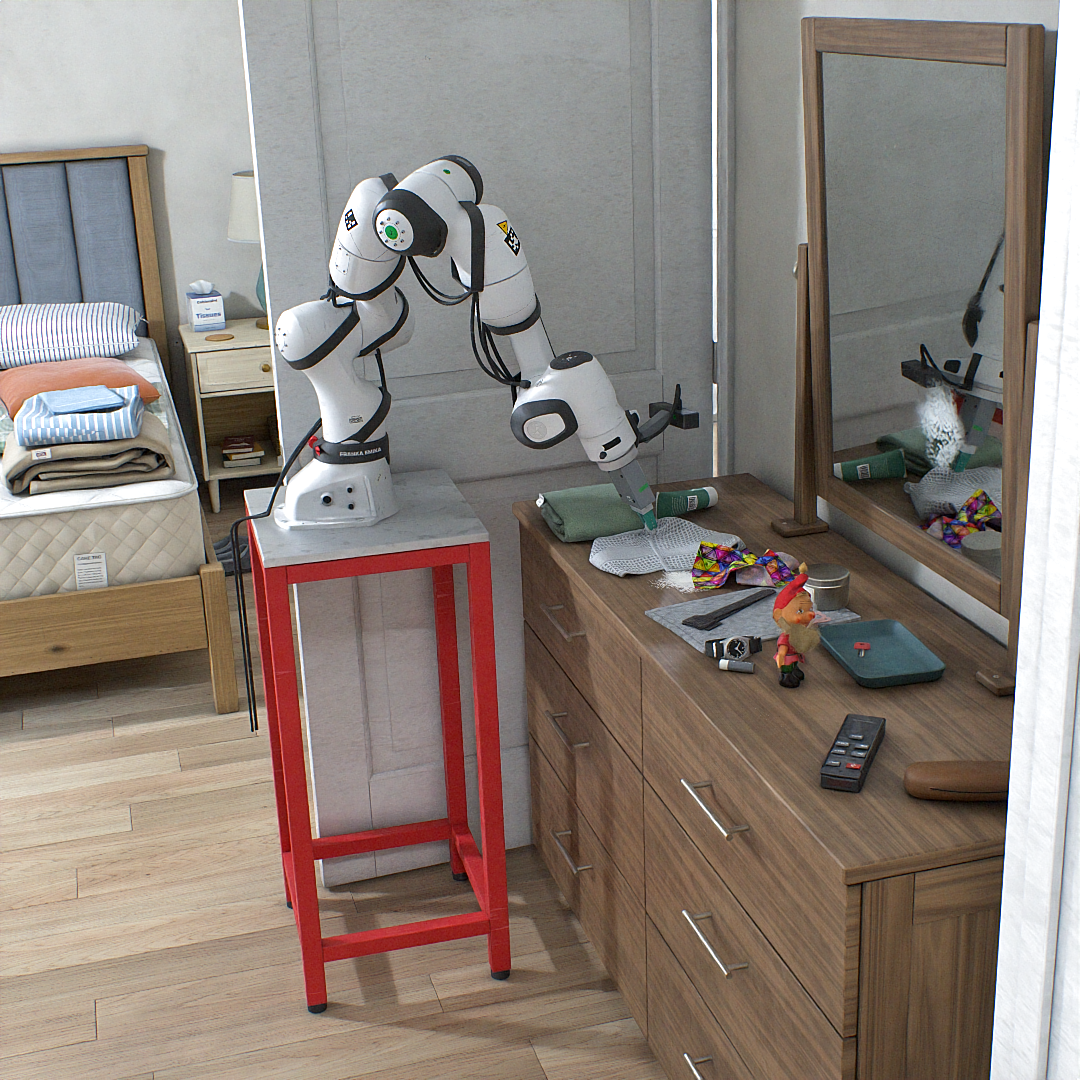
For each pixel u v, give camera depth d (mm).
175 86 5724
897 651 2310
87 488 4065
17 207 5639
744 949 2142
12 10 5503
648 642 2384
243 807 3737
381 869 3404
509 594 3311
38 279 5733
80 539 4004
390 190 2571
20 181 5614
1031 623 1162
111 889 3419
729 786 2119
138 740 4090
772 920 2029
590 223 3127
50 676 4493
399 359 3083
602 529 2805
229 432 6124
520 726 3413
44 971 3143
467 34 2940
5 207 5643
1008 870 1238
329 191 2952
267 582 2696
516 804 3465
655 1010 2580
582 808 2861
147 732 4132
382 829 3342
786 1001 2018
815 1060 1949
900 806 1896
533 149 3045
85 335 5322
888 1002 1854
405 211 2472
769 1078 2112
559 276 3139
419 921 3259
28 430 3978
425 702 3322
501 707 3384
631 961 2680
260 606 3095
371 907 3315
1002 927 1258
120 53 5640
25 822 3709
